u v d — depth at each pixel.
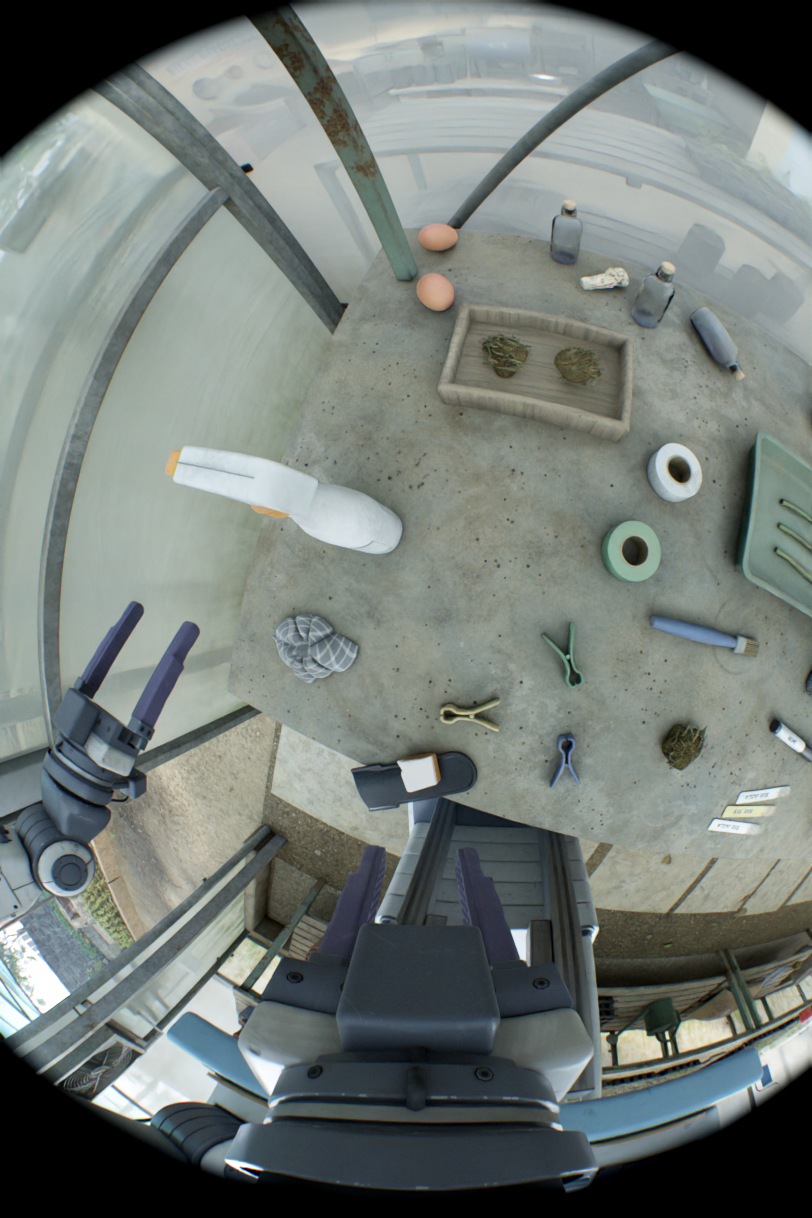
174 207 0.185
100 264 0.162
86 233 0.110
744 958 0.755
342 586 0.386
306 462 0.390
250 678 0.423
